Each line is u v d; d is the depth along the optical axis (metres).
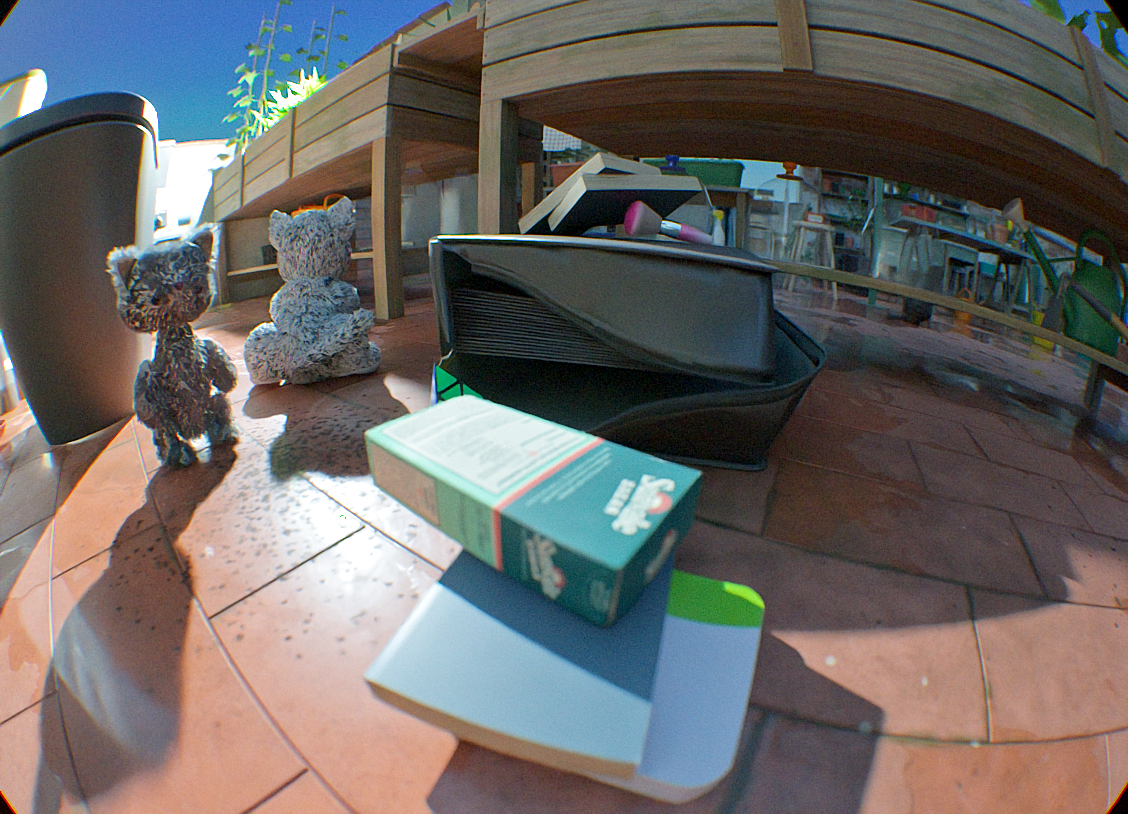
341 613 0.217
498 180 0.805
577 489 0.204
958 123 0.387
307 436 0.437
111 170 0.272
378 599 0.232
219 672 0.154
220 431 0.400
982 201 0.724
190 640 0.166
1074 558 0.173
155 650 0.148
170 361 0.326
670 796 0.121
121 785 0.059
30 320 0.235
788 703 0.162
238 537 0.264
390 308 1.112
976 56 0.260
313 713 0.150
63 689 0.080
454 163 1.426
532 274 0.388
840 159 0.881
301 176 1.235
